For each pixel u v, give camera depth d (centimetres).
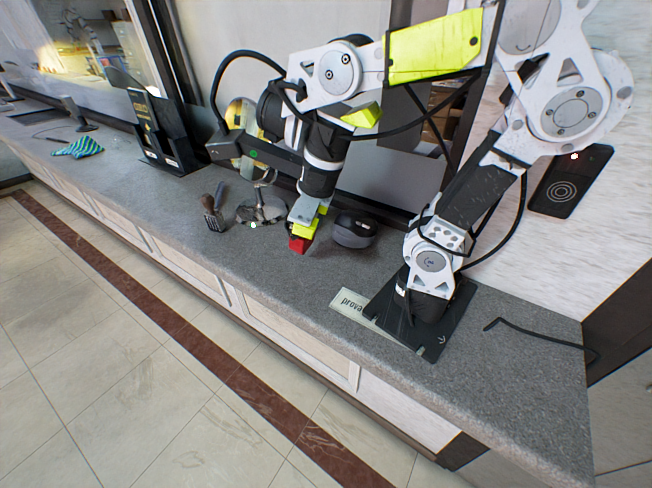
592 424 52.4
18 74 163.8
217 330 149.9
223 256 53.7
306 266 51.5
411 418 96.3
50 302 164.7
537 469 29.4
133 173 82.3
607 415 49.2
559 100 20.0
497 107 32.9
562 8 17.4
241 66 71.9
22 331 149.4
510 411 32.5
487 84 32.2
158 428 114.1
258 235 58.8
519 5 17.9
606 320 39.0
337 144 31.3
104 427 114.3
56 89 142.4
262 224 61.0
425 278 36.4
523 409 32.7
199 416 117.5
